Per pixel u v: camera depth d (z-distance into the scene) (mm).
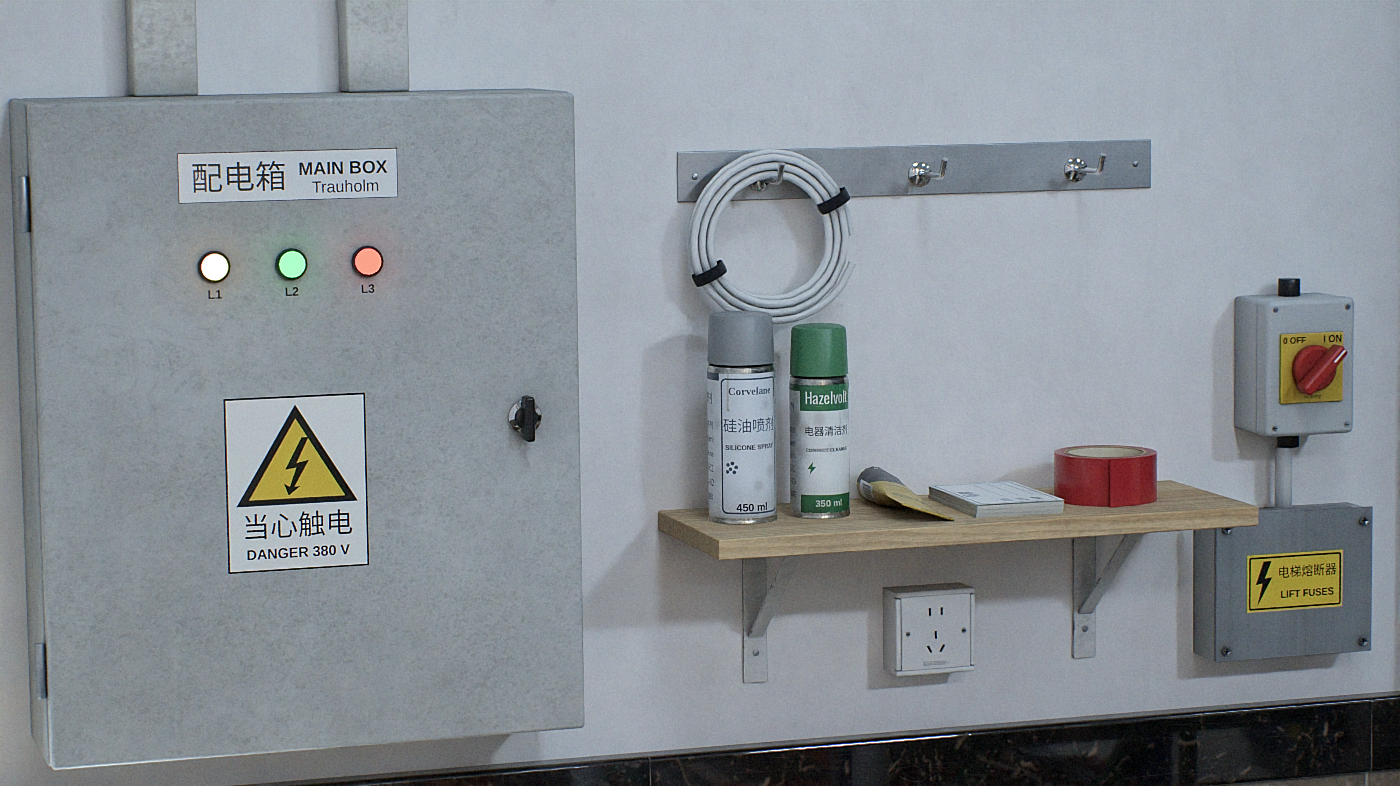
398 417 3092
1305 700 3568
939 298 3412
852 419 3398
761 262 3351
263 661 3078
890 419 3410
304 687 3092
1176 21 3459
